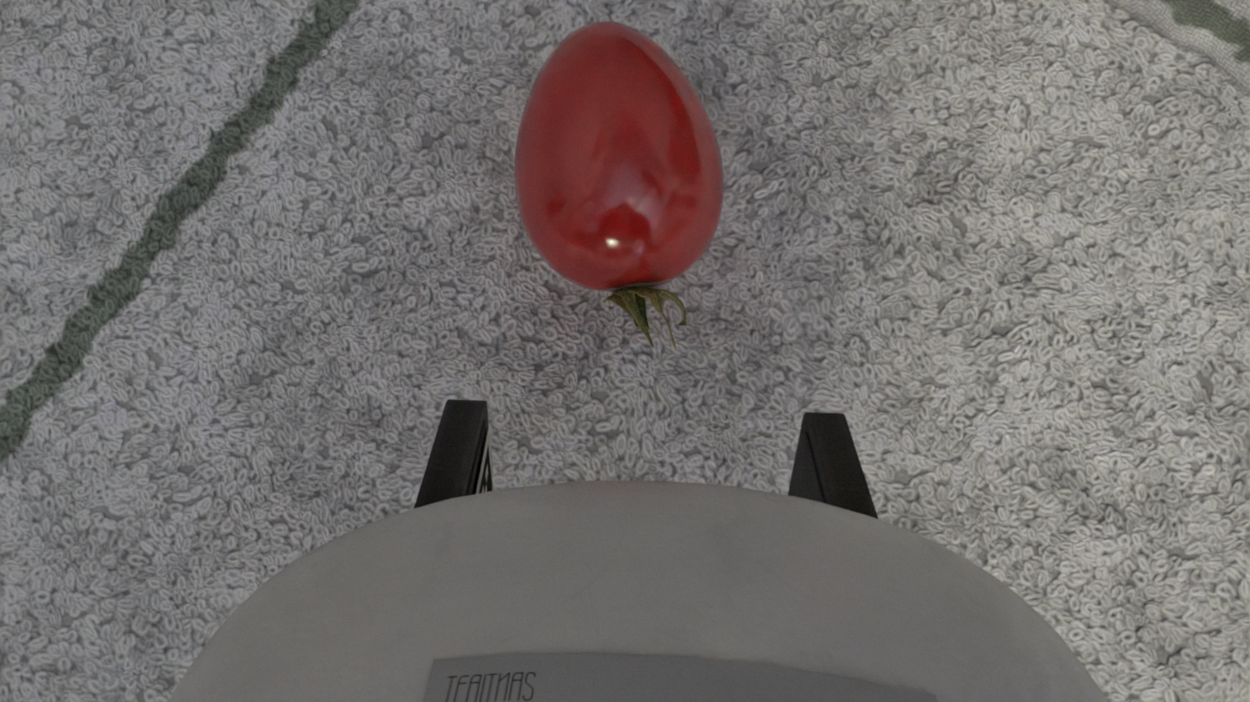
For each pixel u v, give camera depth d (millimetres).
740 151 148
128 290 147
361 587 55
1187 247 145
